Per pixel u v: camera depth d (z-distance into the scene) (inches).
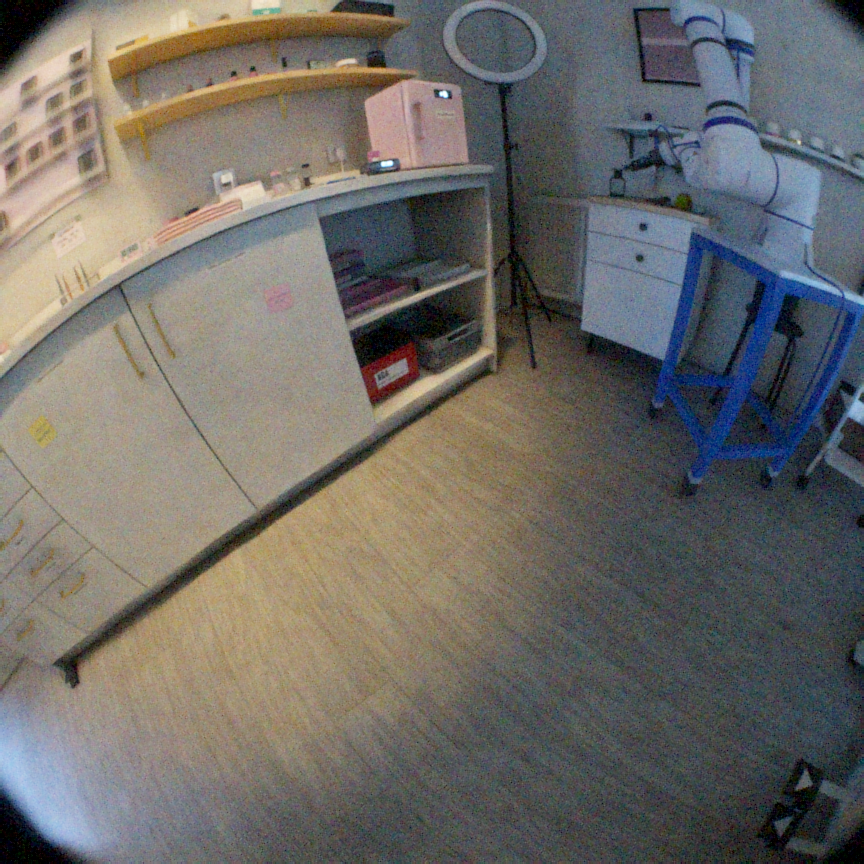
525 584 31.83
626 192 49.12
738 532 30.77
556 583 31.40
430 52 35.19
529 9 30.73
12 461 12.57
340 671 26.30
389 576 34.06
